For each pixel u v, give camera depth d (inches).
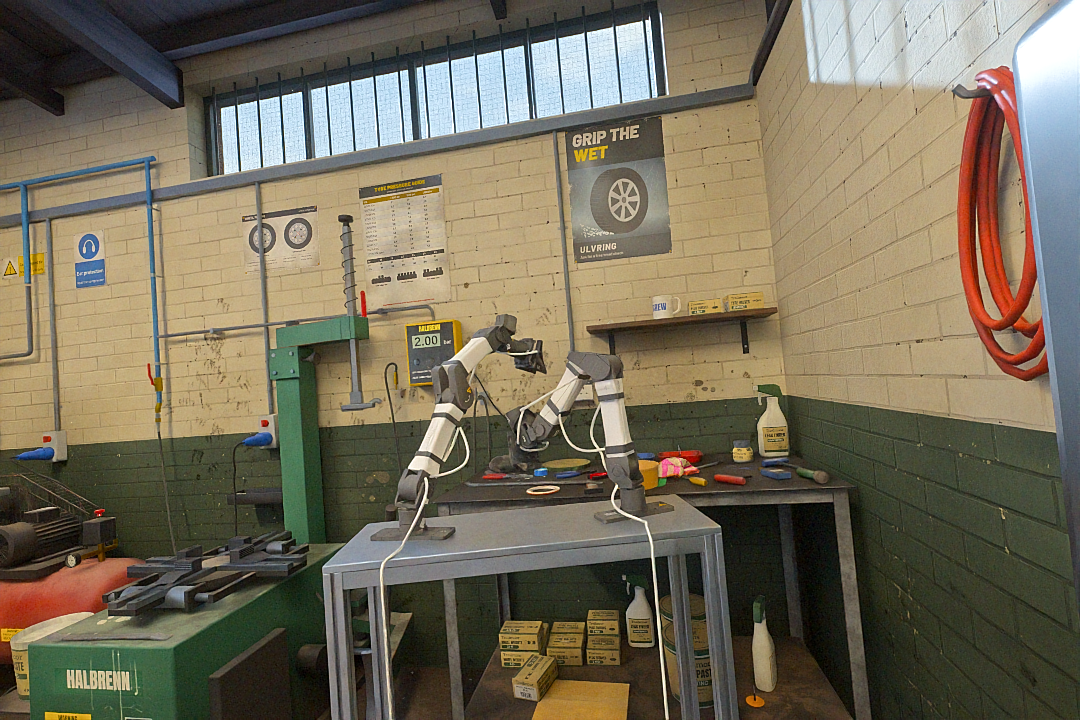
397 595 87.91
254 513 93.54
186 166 98.13
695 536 42.33
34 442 103.46
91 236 101.78
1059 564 28.45
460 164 87.58
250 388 94.32
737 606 77.50
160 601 58.62
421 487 46.31
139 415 98.80
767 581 76.78
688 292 79.94
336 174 92.01
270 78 98.50
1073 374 5.76
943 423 38.09
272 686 62.41
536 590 83.37
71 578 80.73
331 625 40.16
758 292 73.48
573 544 41.57
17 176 105.93
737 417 78.13
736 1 79.62
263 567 65.27
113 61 86.50
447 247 87.60
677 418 79.80
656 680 66.56
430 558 40.84
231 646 58.74
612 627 74.50
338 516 90.35
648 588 80.03
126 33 87.84
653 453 76.39
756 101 78.69
